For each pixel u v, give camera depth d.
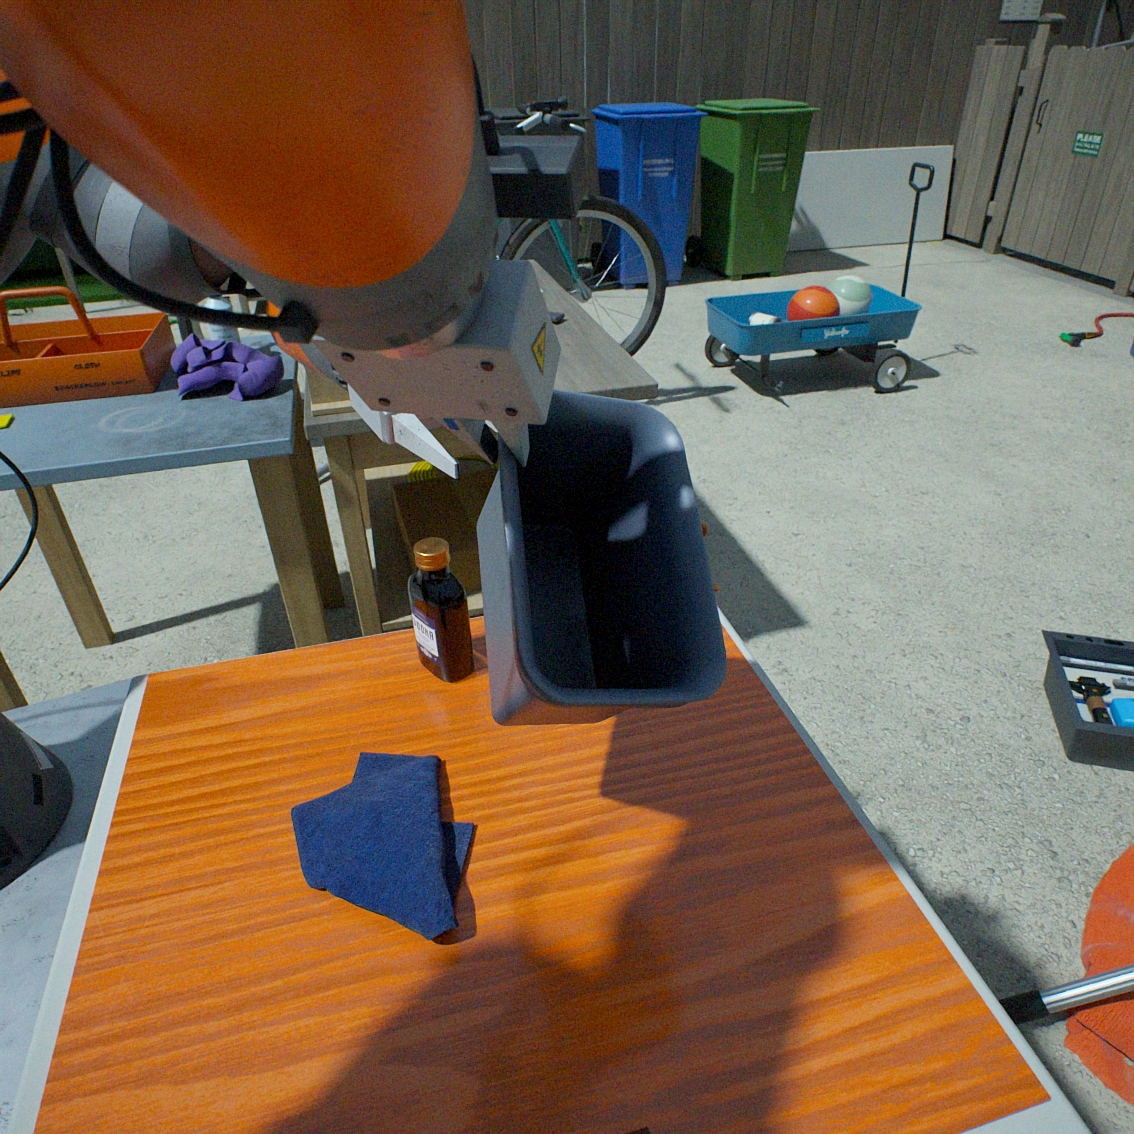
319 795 0.662
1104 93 4.412
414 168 0.238
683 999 0.517
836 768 1.642
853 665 1.908
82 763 0.912
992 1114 0.457
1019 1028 1.204
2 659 1.464
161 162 0.200
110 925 0.566
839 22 4.904
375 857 0.588
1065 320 4.132
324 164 0.216
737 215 4.634
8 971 0.706
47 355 1.489
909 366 3.284
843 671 1.891
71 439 1.329
